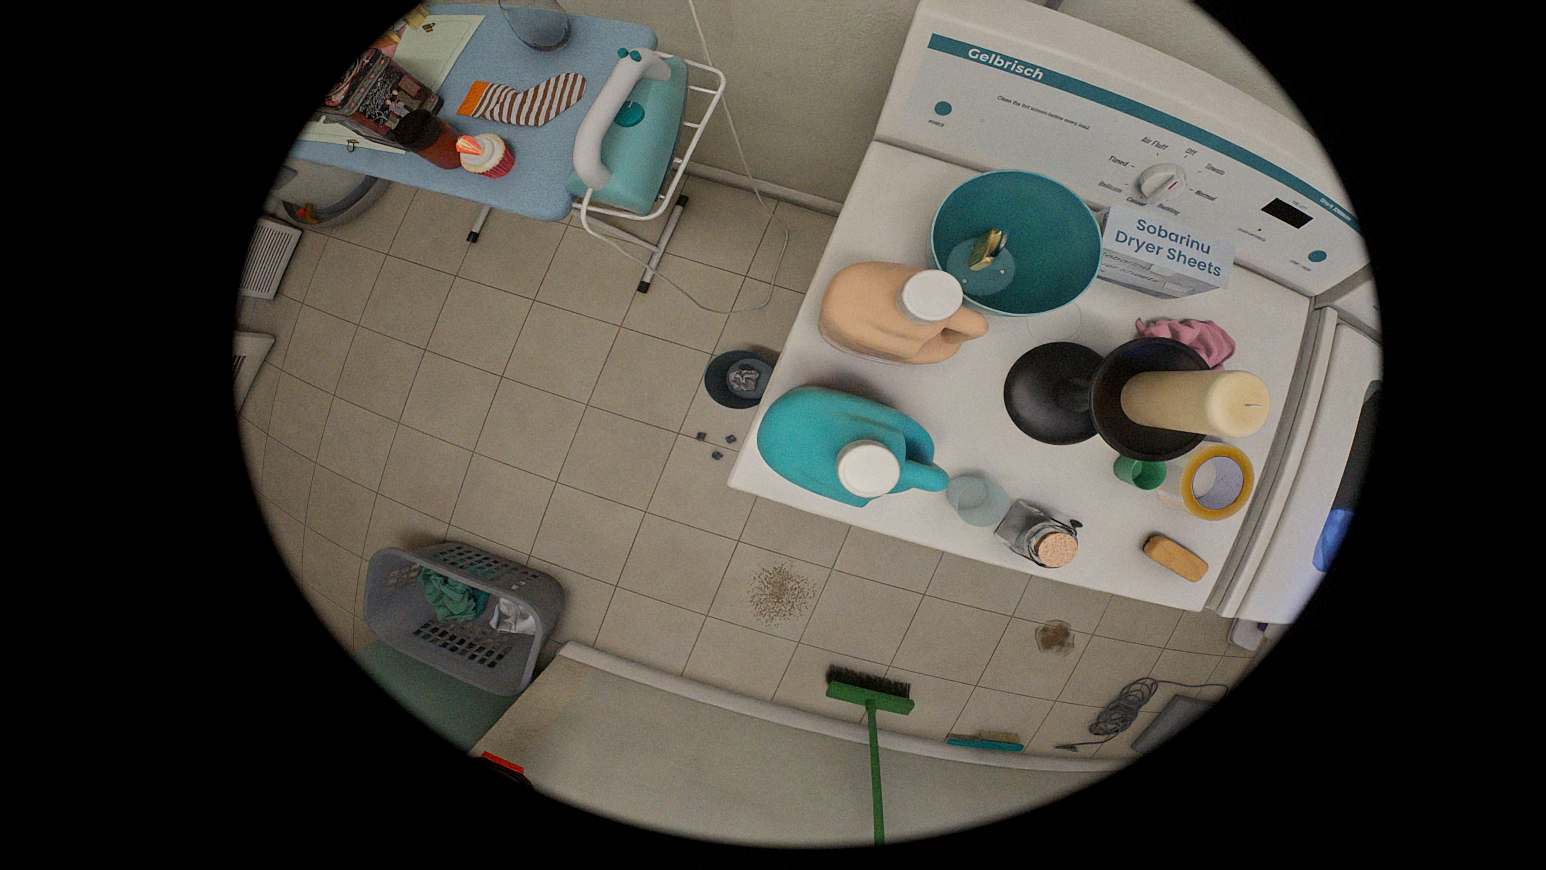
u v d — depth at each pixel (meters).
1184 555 0.562
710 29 0.790
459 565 1.323
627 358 1.524
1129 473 0.560
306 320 1.533
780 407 0.408
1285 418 0.630
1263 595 0.580
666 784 1.016
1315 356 0.609
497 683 1.244
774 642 1.487
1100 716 1.462
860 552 1.498
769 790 1.090
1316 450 0.589
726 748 1.219
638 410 1.518
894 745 1.399
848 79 0.837
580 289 1.534
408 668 1.228
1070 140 0.531
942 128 0.572
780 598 1.492
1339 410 0.591
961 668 1.481
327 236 1.545
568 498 1.507
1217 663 1.474
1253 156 0.460
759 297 1.531
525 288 1.534
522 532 1.502
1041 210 0.546
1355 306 0.579
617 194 0.601
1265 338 0.607
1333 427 0.590
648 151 0.612
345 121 0.554
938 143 0.595
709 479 1.509
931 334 0.385
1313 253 0.536
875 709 1.332
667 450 1.512
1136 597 0.595
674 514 1.504
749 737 1.292
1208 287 0.523
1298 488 0.589
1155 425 0.408
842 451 0.347
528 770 0.900
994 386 0.605
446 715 1.106
